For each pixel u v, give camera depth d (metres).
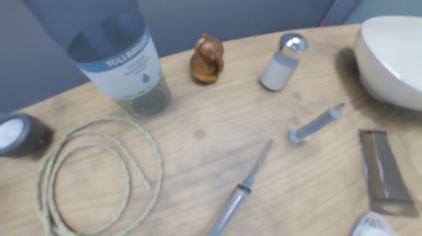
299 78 0.234
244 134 0.195
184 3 0.260
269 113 0.208
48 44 0.213
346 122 0.205
